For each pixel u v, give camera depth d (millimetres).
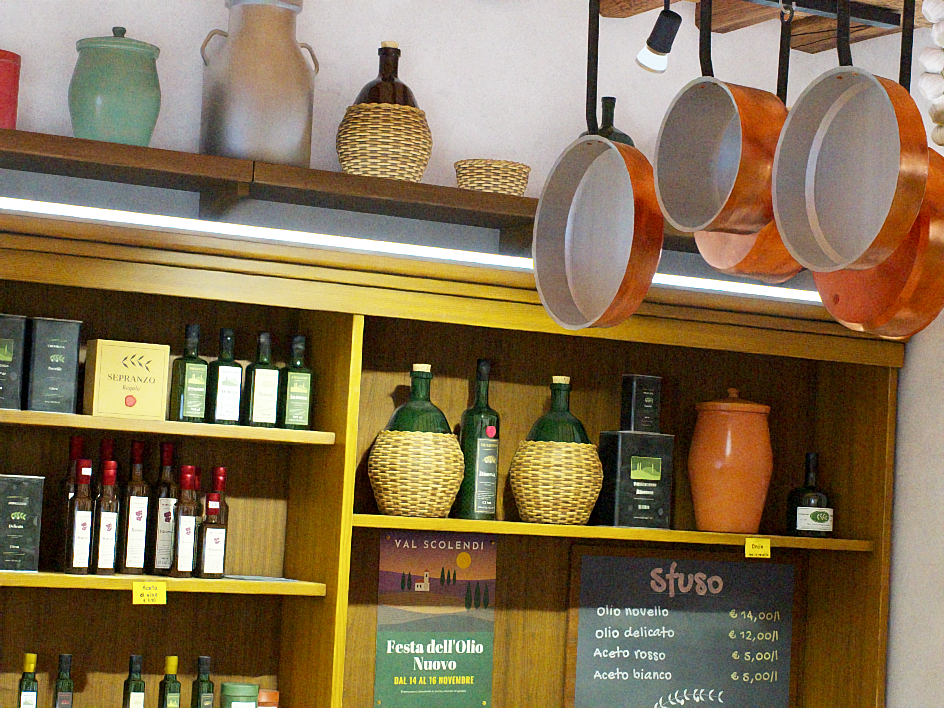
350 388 4644
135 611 4703
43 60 4664
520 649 5144
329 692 4607
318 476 4744
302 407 4712
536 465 4962
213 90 4669
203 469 4788
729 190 2839
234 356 4832
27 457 4604
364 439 4974
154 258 4416
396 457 4788
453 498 4854
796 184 2612
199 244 4442
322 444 4701
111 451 4603
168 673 4540
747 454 5187
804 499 5320
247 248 4491
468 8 5156
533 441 4995
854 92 2557
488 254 4757
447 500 4829
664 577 5320
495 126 5178
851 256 2540
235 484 4822
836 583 5441
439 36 5116
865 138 2534
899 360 5322
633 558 5281
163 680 4541
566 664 5186
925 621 5219
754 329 5123
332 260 4580
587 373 5259
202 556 4578
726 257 3058
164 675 4548
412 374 4880
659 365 5357
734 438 5193
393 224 5041
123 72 4516
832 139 2589
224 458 4812
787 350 5165
